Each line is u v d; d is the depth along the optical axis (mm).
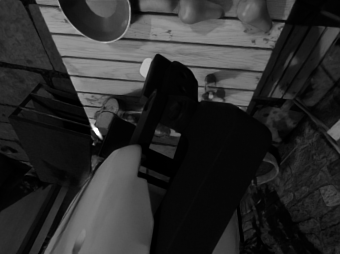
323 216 1381
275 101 1605
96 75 716
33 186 3060
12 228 2670
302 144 1713
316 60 849
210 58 618
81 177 2123
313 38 782
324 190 1400
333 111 1433
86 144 1594
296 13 1110
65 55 665
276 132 1890
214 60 622
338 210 1269
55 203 3270
